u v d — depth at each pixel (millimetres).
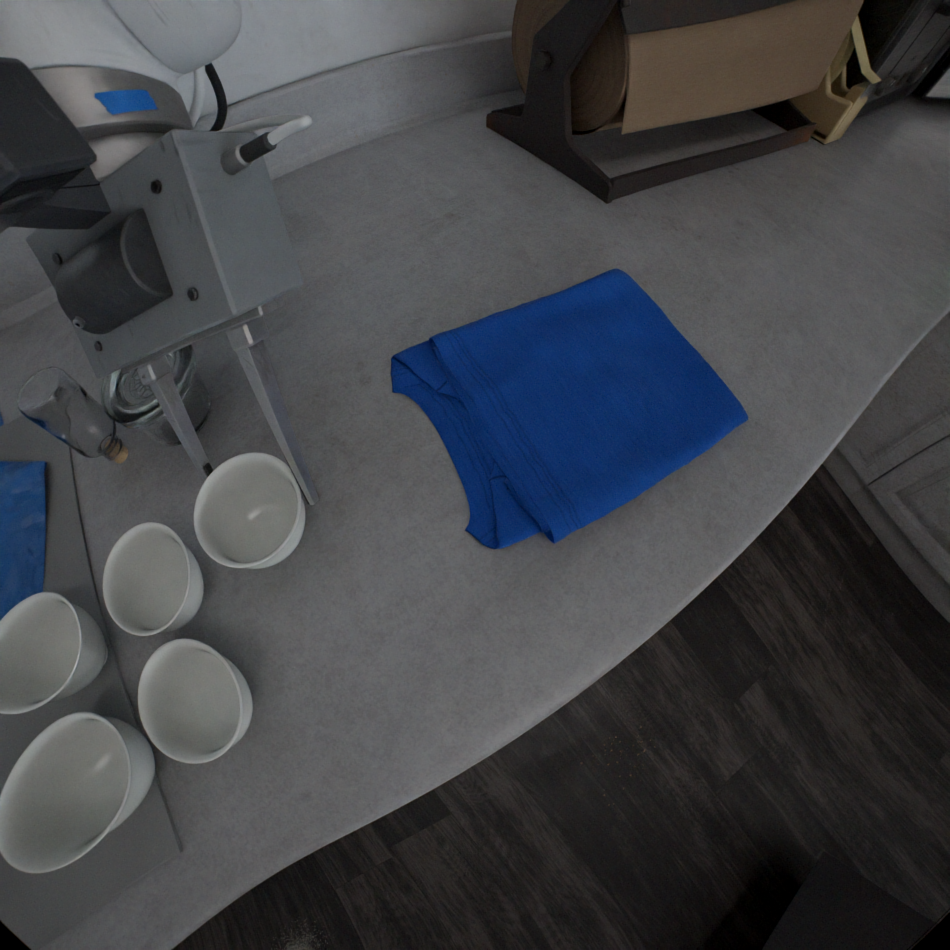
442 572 294
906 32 505
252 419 340
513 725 254
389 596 287
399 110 511
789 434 337
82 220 162
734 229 448
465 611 284
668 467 308
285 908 824
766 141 513
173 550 273
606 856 883
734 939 798
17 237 357
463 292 392
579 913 825
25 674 222
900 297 421
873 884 669
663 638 1126
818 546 1218
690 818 913
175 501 311
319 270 407
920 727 974
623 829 912
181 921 197
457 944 800
